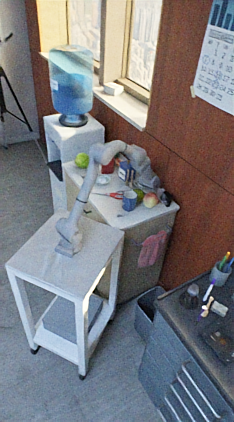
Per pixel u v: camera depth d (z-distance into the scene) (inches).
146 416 60.03
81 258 48.12
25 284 82.19
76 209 45.09
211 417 38.36
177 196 63.38
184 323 40.07
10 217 102.28
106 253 49.27
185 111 53.83
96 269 46.62
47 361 67.12
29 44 118.57
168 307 41.75
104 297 75.47
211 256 59.71
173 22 49.79
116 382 64.69
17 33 114.40
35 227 99.33
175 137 58.31
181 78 52.25
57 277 45.04
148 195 59.61
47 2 99.91
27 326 59.05
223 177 50.65
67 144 73.70
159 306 41.93
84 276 45.47
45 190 115.18
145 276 74.88
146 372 55.11
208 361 36.39
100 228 53.75
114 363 67.75
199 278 45.65
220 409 35.76
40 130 142.79
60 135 71.51
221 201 52.71
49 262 47.12
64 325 60.85
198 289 40.52
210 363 36.22
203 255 61.84
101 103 80.82
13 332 71.71
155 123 62.55
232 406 33.13
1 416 58.45
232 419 34.10
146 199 59.32
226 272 43.76
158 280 81.94
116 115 75.63
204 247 60.75
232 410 33.38
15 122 135.96
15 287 49.90
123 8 73.18
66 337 61.64
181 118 55.27
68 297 44.11
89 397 62.08
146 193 64.24
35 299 78.86
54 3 101.16
